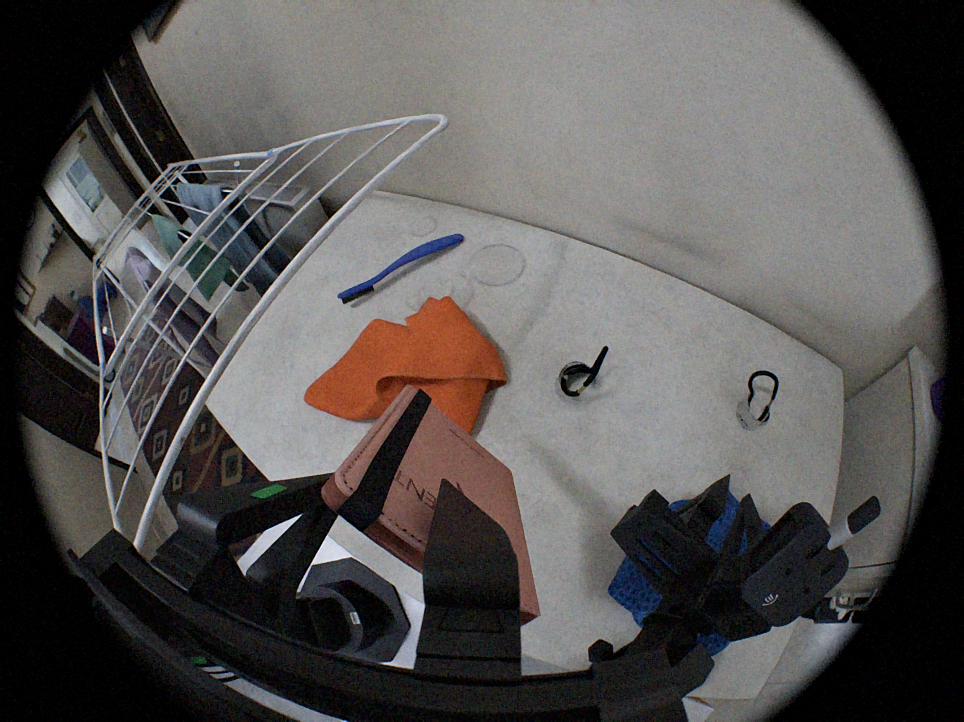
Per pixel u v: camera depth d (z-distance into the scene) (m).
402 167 0.587
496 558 0.061
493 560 0.061
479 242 0.537
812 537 0.071
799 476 0.291
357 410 0.394
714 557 0.135
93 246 2.921
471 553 0.064
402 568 0.324
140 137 1.052
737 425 0.346
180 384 1.426
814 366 0.356
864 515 0.051
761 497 0.295
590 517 0.330
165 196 2.115
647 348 0.415
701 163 0.308
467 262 0.519
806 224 0.262
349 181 0.699
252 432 0.424
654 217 0.418
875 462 0.236
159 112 1.042
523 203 0.532
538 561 0.315
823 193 0.215
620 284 0.468
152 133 1.100
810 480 0.283
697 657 0.097
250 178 0.490
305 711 0.621
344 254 0.569
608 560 0.303
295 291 0.545
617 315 0.444
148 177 1.821
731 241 0.366
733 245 0.369
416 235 0.564
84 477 0.673
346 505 0.102
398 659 0.386
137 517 0.890
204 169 1.031
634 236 0.467
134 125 0.938
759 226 0.318
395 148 0.549
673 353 0.407
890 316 0.218
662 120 0.294
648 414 0.375
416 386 0.402
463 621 0.051
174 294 0.525
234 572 0.061
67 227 1.328
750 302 0.419
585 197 0.458
